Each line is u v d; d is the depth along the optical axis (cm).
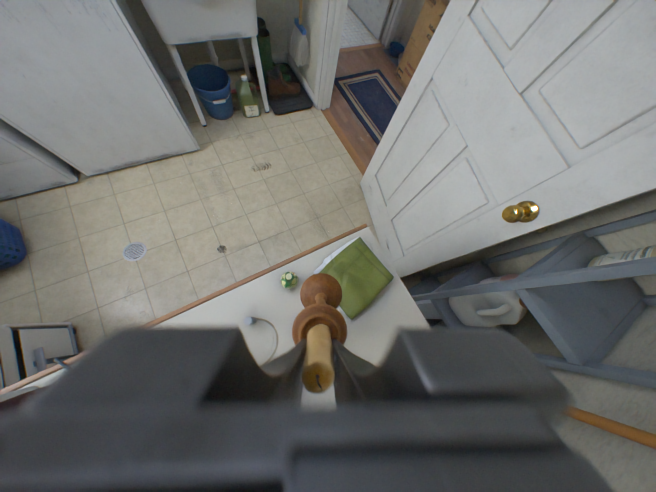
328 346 11.1
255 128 167.2
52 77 88.9
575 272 44.6
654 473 33.3
